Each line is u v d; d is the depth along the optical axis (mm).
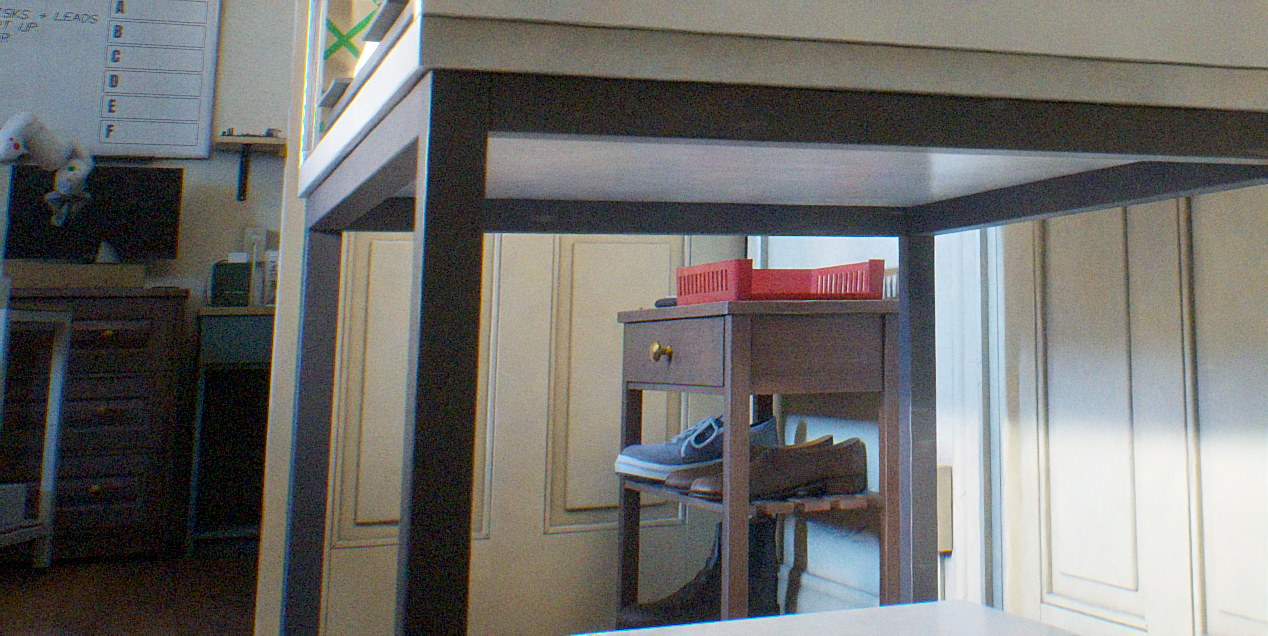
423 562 1074
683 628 1476
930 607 1566
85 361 5091
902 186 2046
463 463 1096
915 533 2269
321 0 2088
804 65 1241
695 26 1203
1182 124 1391
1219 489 1914
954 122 1298
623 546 3058
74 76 5618
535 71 1153
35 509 4970
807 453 2682
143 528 5080
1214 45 1400
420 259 1108
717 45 1214
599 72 1172
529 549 3196
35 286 5061
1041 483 2291
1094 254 2210
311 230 2004
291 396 3049
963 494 2465
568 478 3259
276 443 3024
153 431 5136
